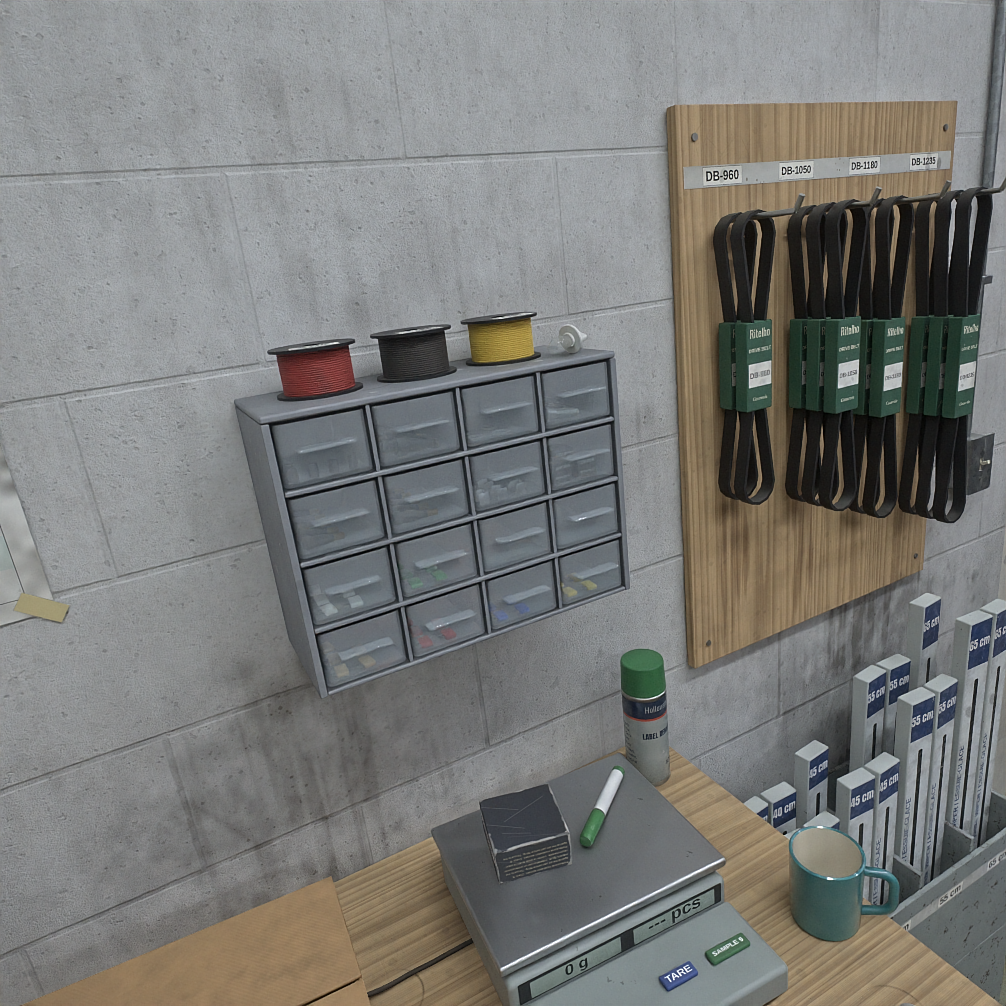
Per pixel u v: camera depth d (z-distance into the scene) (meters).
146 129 0.708
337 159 0.795
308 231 0.798
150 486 0.782
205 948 0.713
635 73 0.940
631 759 1.108
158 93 0.706
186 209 0.739
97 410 0.743
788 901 0.892
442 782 1.054
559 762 1.153
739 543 1.200
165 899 0.897
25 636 0.759
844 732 1.508
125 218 0.716
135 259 0.728
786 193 1.076
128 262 0.726
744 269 0.988
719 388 1.102
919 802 1.308
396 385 0.758
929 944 1.335
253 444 0.738
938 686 1.264
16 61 0.651
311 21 0.753
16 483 0.724
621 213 0.978
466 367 0.833
